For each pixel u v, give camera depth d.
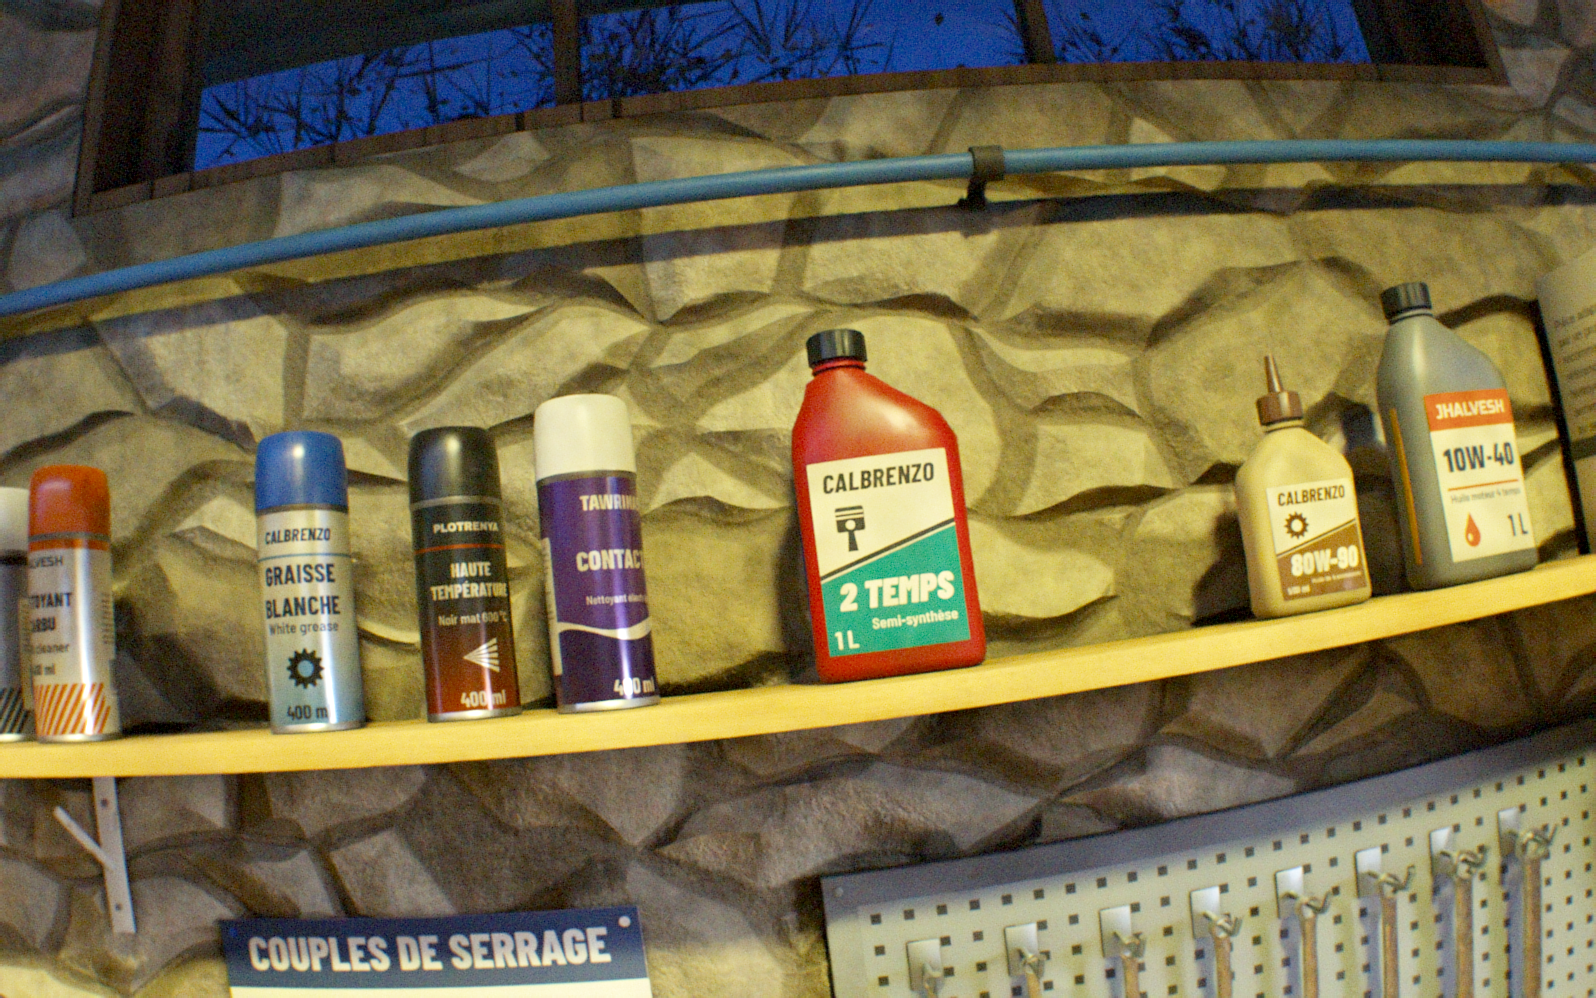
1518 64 0.955
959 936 0.777
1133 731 0.828
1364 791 0.805
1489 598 0.628
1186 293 0.891
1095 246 0.895
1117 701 0.832
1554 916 0.788
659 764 0.812
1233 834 0.796
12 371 0.843
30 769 0.575
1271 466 0.727
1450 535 0.715
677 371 0.864
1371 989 0.775
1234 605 0.848
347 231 0.817
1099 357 0.879
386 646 0.818
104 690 0.656
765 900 0.796
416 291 0.868
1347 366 0.887
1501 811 0.804
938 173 0.845
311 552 0.660
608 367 0.863
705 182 0.832
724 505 0.847
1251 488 0.731
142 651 0.807
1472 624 0.852
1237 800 0.820
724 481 0.850
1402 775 0.808
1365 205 0.915
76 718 0.633
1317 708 0.835
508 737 0.595
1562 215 0.926
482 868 0.792
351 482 0.839
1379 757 0.829
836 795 0.812
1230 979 0.744
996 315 0.881
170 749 0.583
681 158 0.896
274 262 0.821
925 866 0.786
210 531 0.827
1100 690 0.833
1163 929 0.782
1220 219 0.905
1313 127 0.926
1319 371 0.885
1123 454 0.865
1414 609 0.625
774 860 0.802
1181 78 0.928
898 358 0.872
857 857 0.805
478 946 0.776
